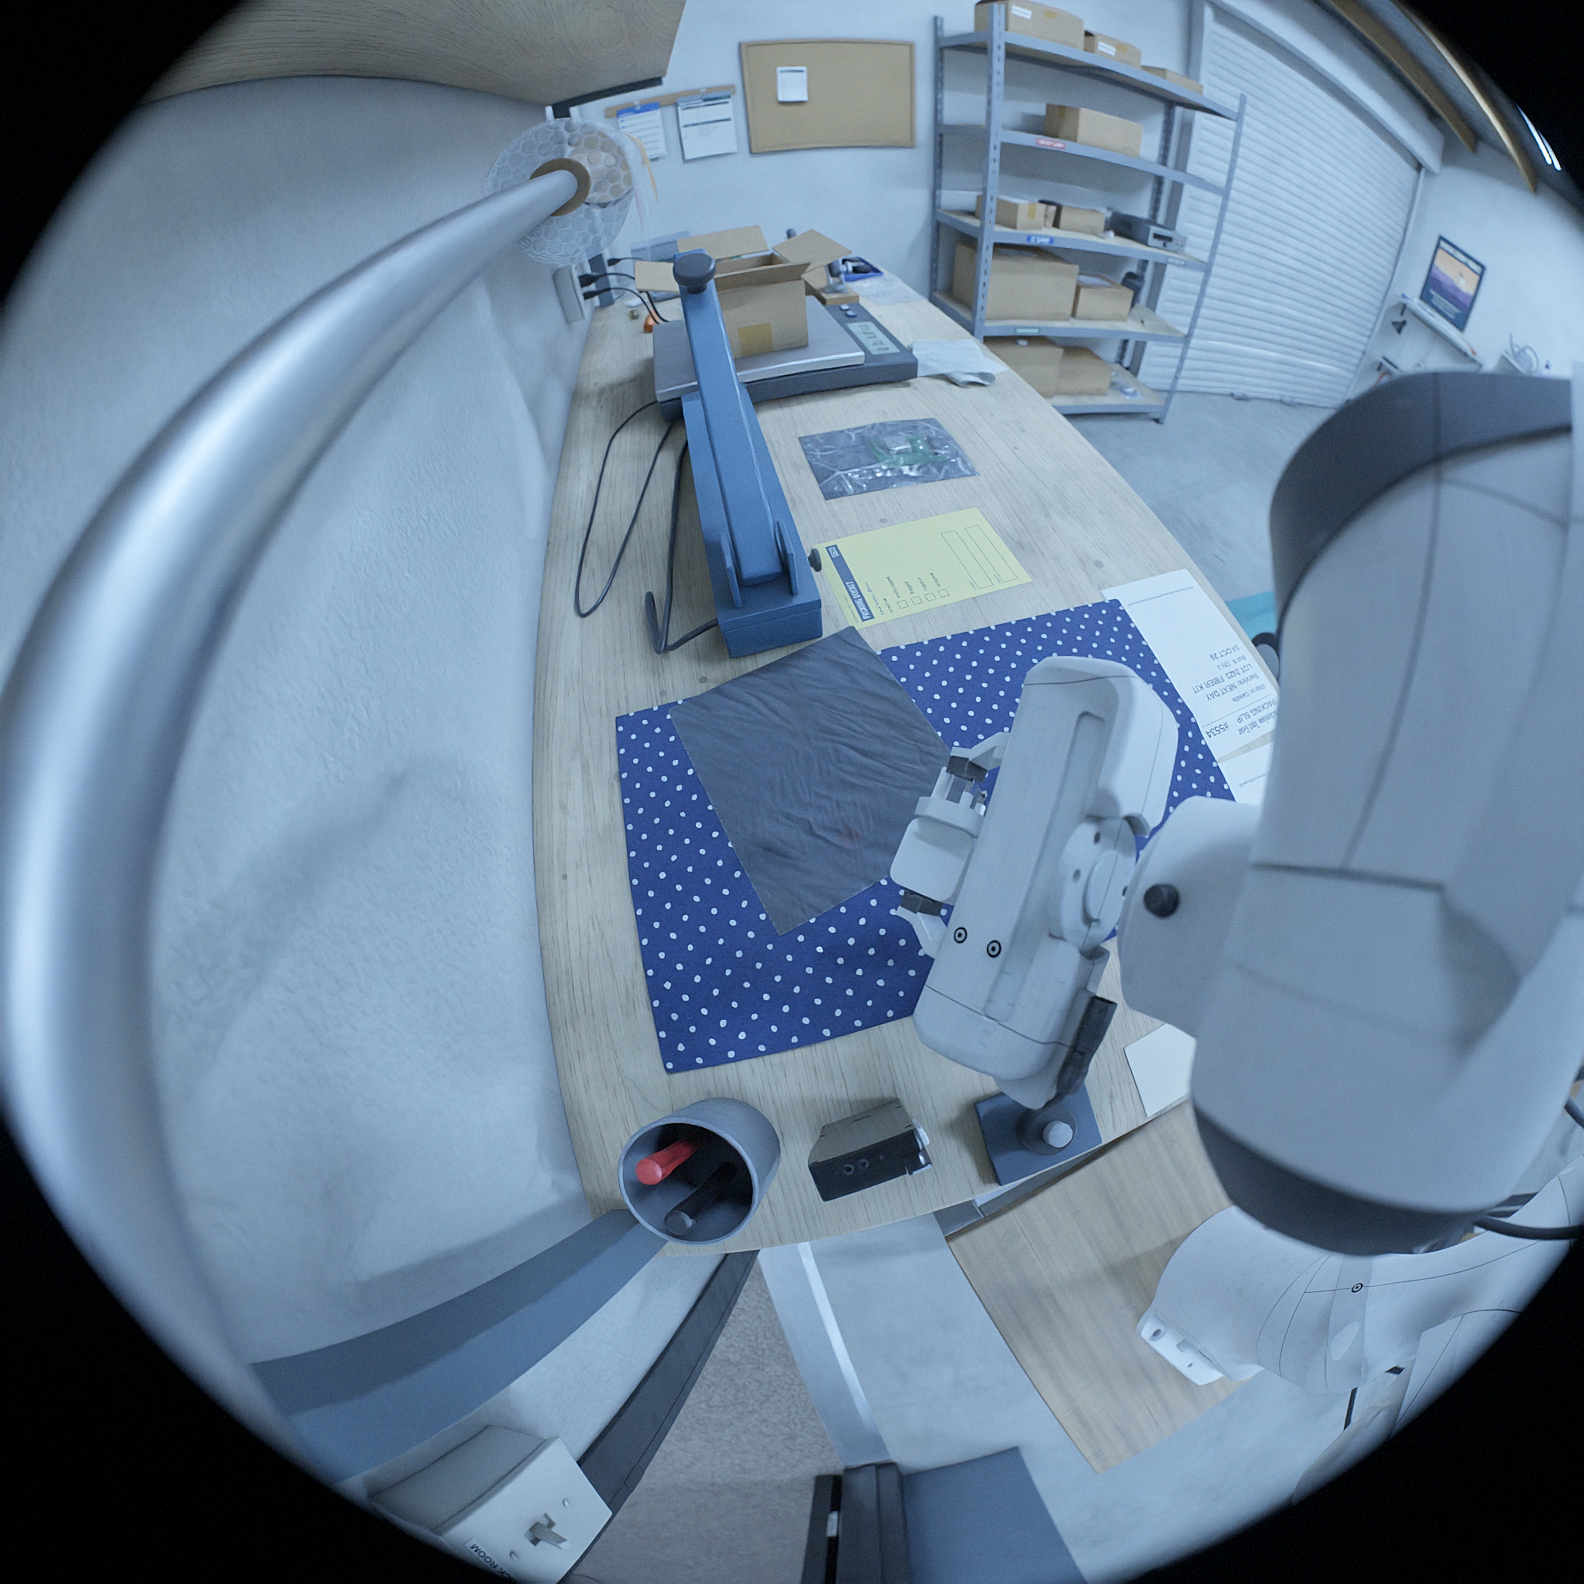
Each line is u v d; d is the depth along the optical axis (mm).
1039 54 949
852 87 1156
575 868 423
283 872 161
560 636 551
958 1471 389
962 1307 737
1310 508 79
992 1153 292
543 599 581
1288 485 87
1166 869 159
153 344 70
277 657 182
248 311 128
